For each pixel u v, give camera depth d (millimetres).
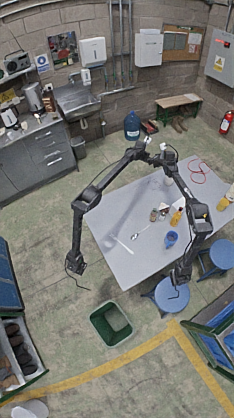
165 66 2256
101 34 1502
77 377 1246
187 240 1178
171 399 1120
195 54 2221
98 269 1802
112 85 2181
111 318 1552
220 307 1412
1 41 1033
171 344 1415
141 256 1130
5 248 1780
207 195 1361
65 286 1707
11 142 1541
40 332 1456
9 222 2080
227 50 1708
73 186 2346
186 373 1255
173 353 1369
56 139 1872
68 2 1014
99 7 1193
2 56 1172
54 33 1262
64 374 1253
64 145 1999
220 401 1042
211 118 2957
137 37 1654
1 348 993
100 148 2718
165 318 1546
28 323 1492
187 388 1170
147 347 1410
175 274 976
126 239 1189
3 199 2064
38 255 1869
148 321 1537
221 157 2627
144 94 2554
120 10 1271
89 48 1511
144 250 1149
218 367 1110
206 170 1497
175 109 3152
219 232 1986
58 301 1627
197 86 2802
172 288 1289
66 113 1846
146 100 2675
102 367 1310
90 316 1164
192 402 1080
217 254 1411
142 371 1289
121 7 1239
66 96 1976
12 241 1949
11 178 1910
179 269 902
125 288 1030
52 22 1145
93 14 1247
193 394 1128
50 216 2120
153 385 1211
